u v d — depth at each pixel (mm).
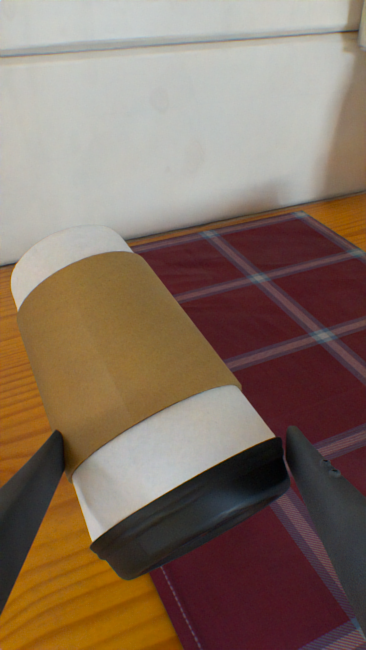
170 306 177
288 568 221
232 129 435
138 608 209
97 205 419
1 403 296
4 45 334
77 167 396
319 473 134
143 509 142
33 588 215
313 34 427
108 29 355
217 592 213
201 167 441
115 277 173
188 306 370
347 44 439
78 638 200
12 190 384
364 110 483
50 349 168
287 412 292
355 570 104
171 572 219
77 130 381
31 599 211
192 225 471
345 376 315
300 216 485
